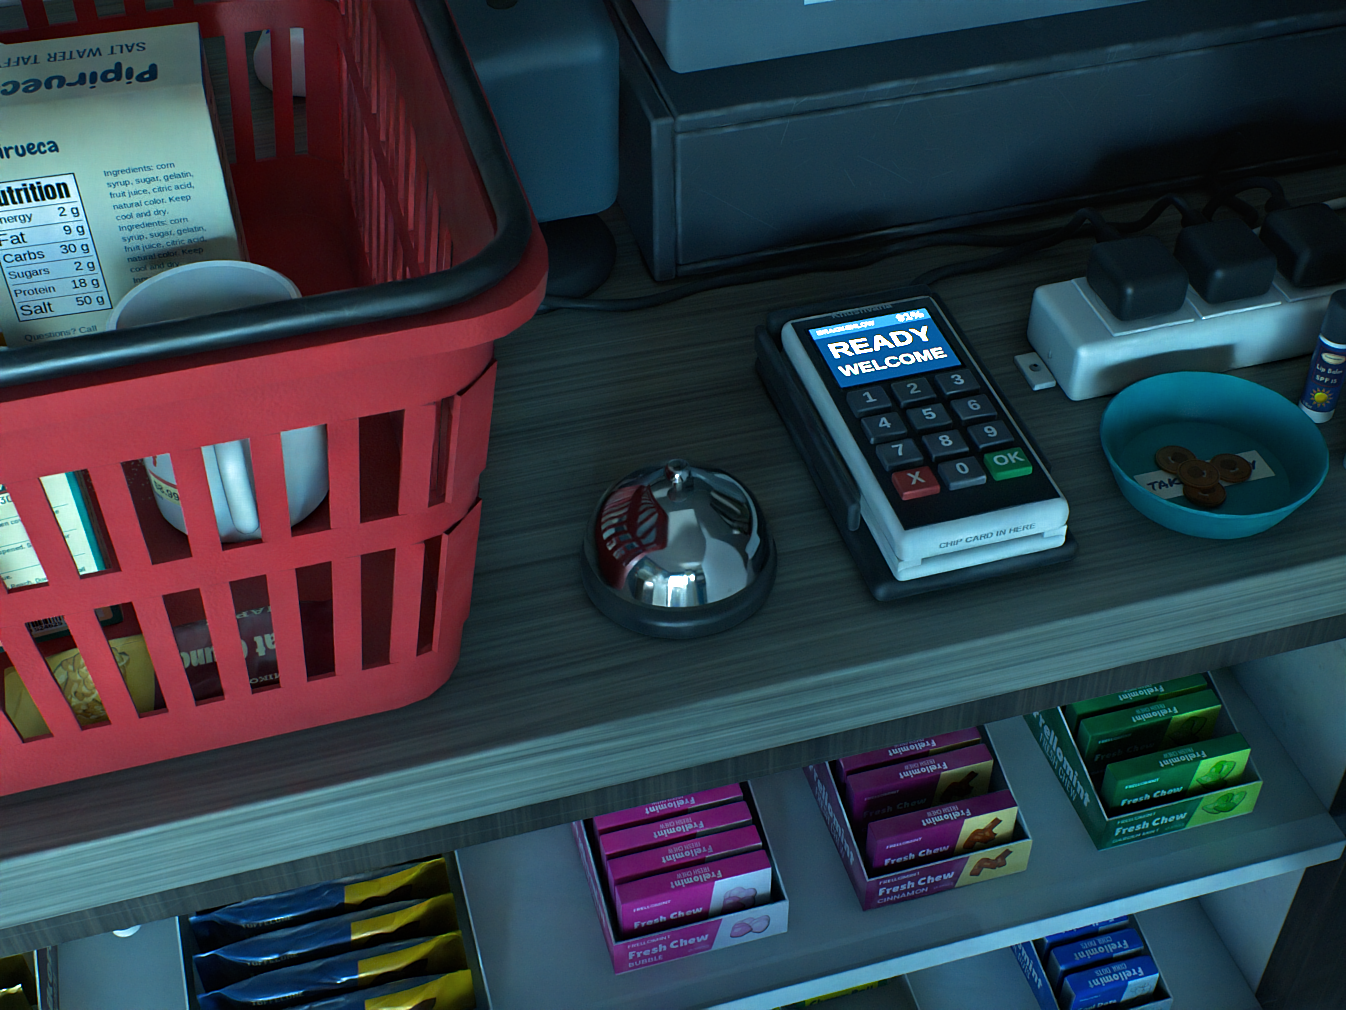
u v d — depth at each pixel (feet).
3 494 2.214
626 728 2.311
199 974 2.973
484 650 2.395
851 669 2.364
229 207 2.528
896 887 3.115
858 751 2.602
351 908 3.034
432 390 1.872
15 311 2.563
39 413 1.686
